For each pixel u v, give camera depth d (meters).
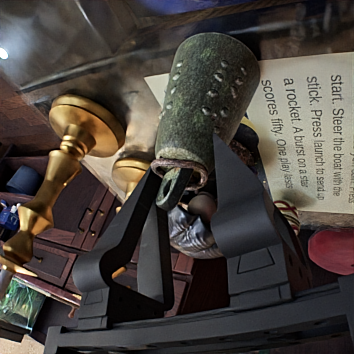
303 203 0.315
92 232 1.057
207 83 0.161
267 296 0.081
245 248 0.091
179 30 0.209
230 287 0.089
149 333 0.099
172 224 0.229
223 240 0.093
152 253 0.158
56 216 1.220
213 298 0.979
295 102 0.208
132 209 0.149
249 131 0.251
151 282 0.153
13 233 1.961
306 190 0.294
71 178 0.281
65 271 1.014
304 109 0.210
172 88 0.168
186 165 0.147
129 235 0.140
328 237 0.815
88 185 1.246
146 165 0.333
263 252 0.089
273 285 0.082
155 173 0.171
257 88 0.210
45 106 0.317
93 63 0.242
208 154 0.153
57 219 1.206
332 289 0.074
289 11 0.166
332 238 0.801
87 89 0.271
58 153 0.271
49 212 0.257
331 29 0.154
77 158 0.293
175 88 0.167
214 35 0.175
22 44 0.243
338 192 0.278
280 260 0.084
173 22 0.235
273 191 0.315
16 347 1.430
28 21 0.218
